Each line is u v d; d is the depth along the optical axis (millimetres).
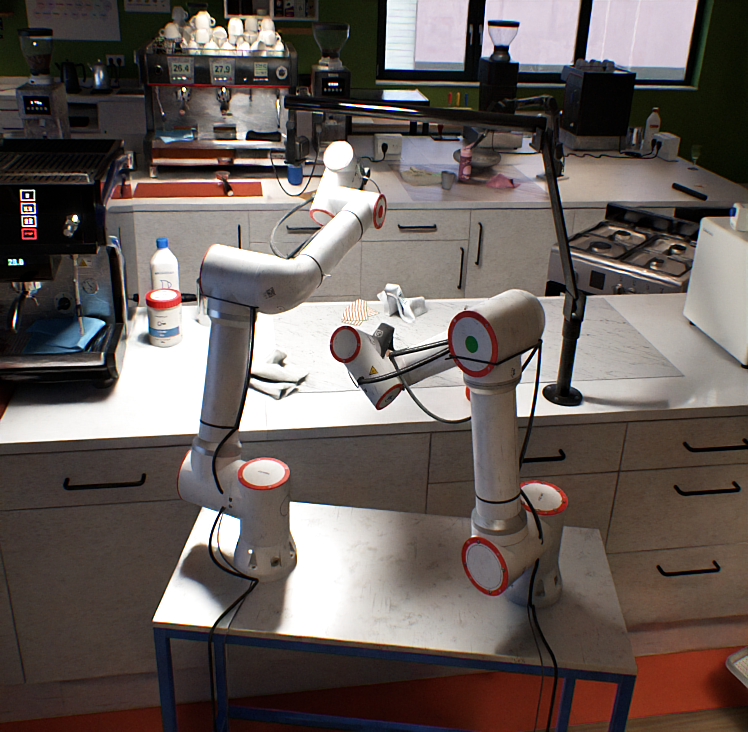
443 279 4276
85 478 2058
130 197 2489
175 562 2204
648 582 2522
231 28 4239
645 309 2918
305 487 2176
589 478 2321
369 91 6305
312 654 2416
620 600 2533
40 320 2265
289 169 4254
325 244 1755
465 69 7645
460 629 1635
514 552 1548
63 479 2049
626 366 2487
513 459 1514
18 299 2045
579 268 3427
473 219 4169
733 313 2528
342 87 4374
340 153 2000
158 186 4143
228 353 1703
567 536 1915
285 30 7120
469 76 7677
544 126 2399
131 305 2440
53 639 2240
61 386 2240
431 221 4137
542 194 4316
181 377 2314
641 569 2495
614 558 2459
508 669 1592
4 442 1978
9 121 6509
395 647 1594
